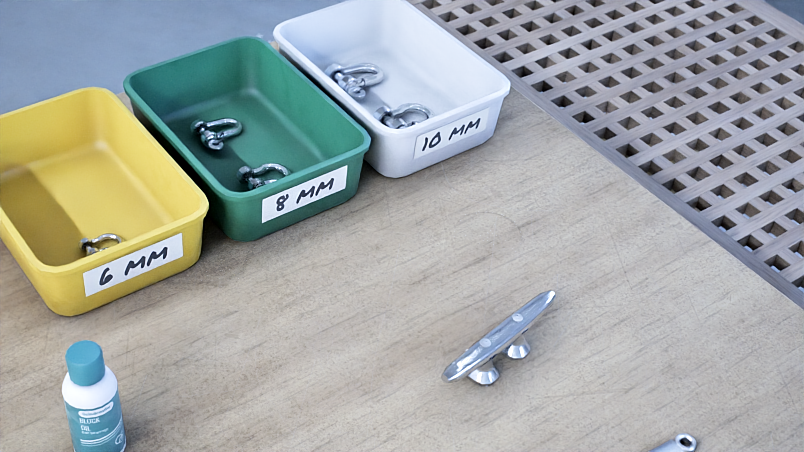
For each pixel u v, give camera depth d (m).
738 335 1.042
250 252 1.085
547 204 1.161
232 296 1.041
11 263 1.055
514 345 1.001
